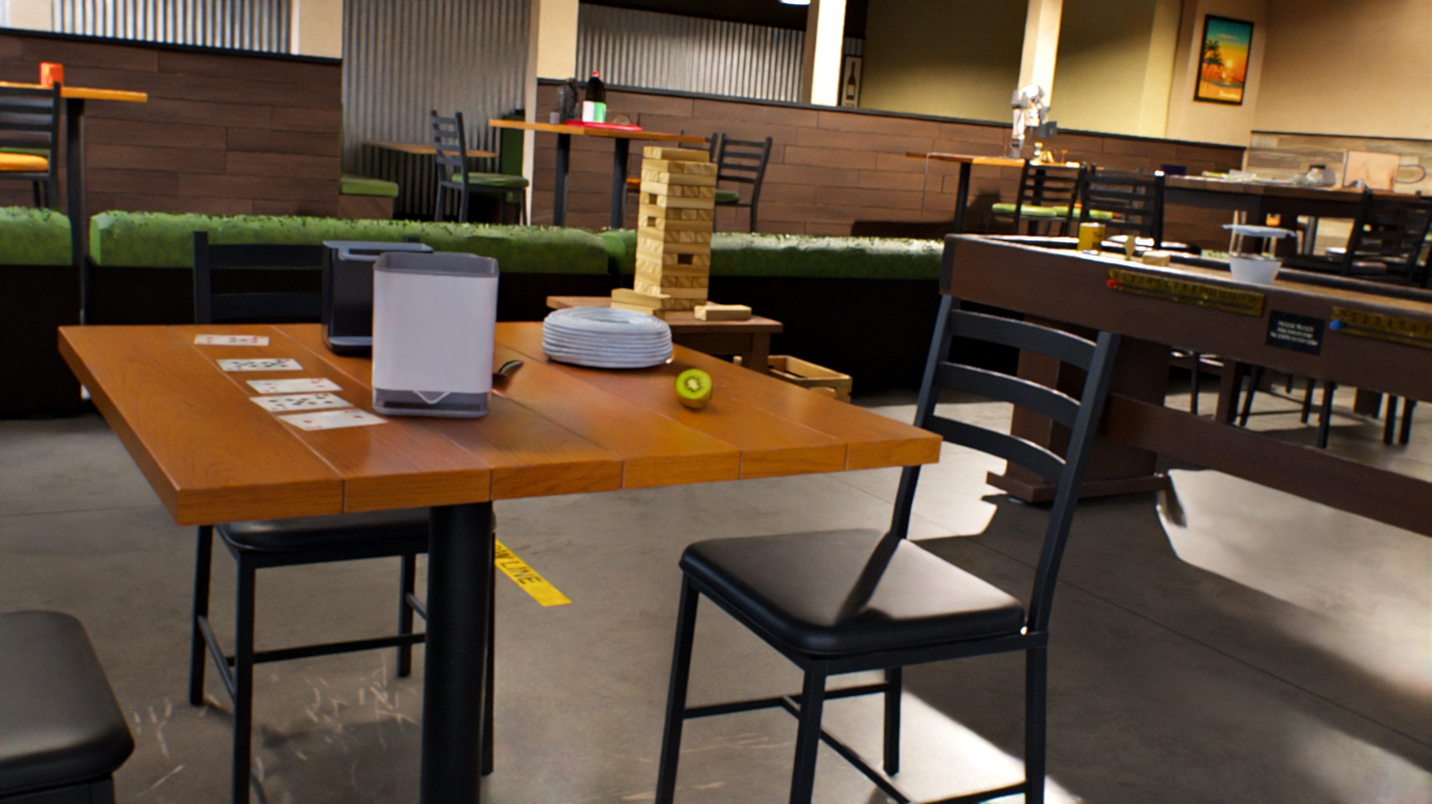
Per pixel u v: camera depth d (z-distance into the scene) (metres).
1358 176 9.921
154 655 2.574
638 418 1.448
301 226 4.637
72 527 3.274
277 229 4.577
